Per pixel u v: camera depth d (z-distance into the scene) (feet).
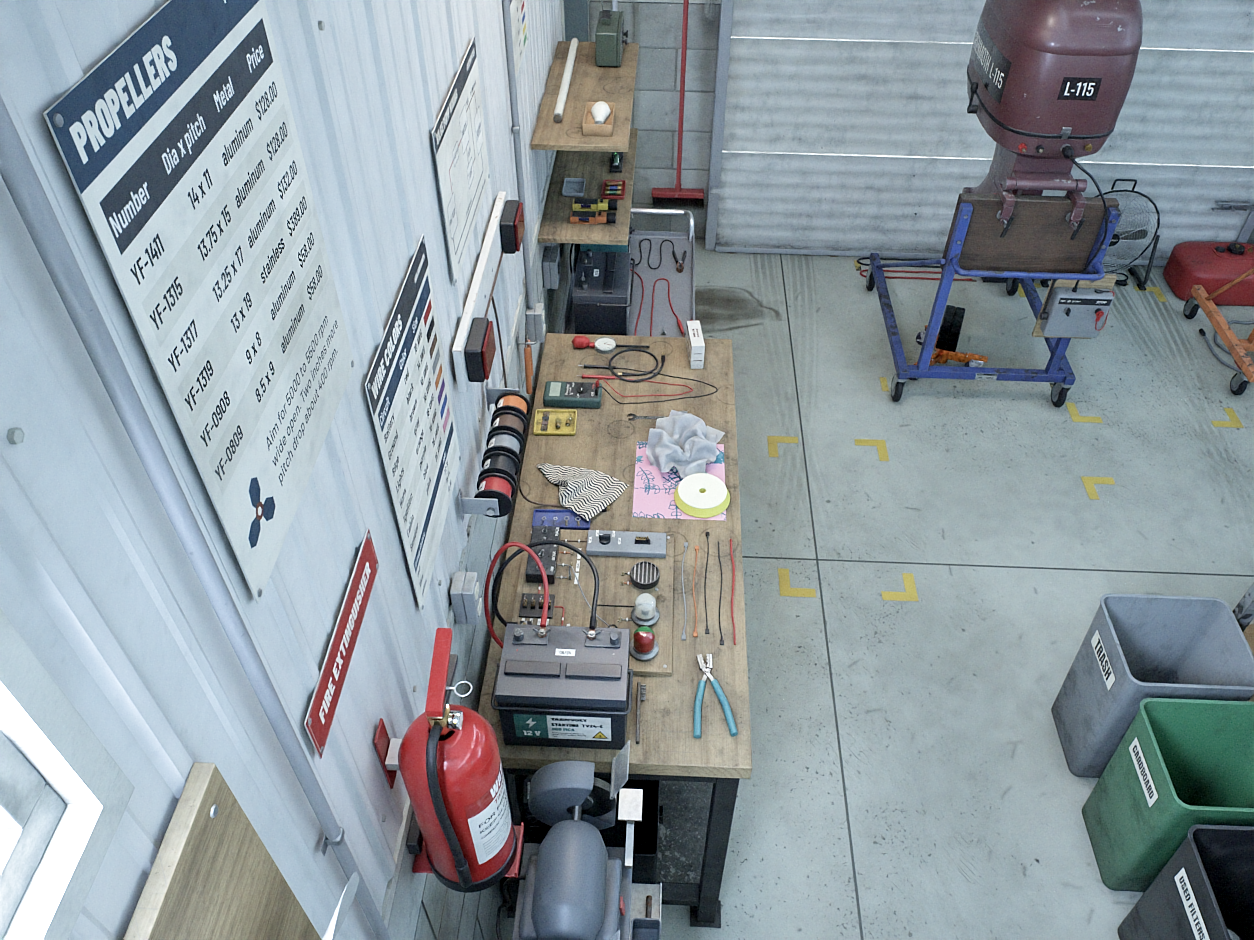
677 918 8.755
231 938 2.859
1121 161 15.465
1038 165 11.672
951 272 12.346
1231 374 14.486
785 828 9.371
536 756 6.675
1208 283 15.485
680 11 14.396
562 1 10.906
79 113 2.071
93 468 2.214
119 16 2.248
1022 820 9.446
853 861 9.140
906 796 9.617
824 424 13.598
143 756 2.493
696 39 14.674
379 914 4.459
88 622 2.190
